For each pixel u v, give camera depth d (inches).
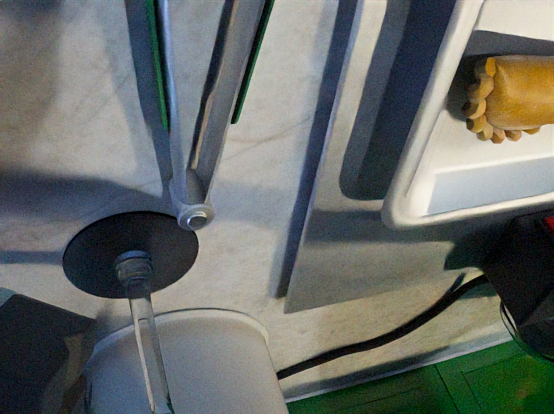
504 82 8.23
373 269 13.14
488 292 17.51
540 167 11.63
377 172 10.57
